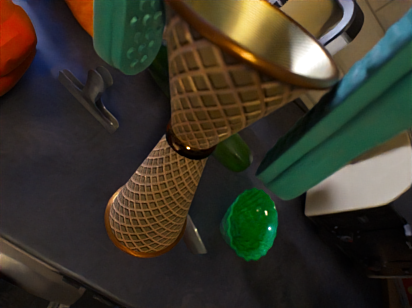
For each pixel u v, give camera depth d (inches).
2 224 7.06
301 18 14.00
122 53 2.31
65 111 9.41
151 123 11.87
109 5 2.00
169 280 9.74
